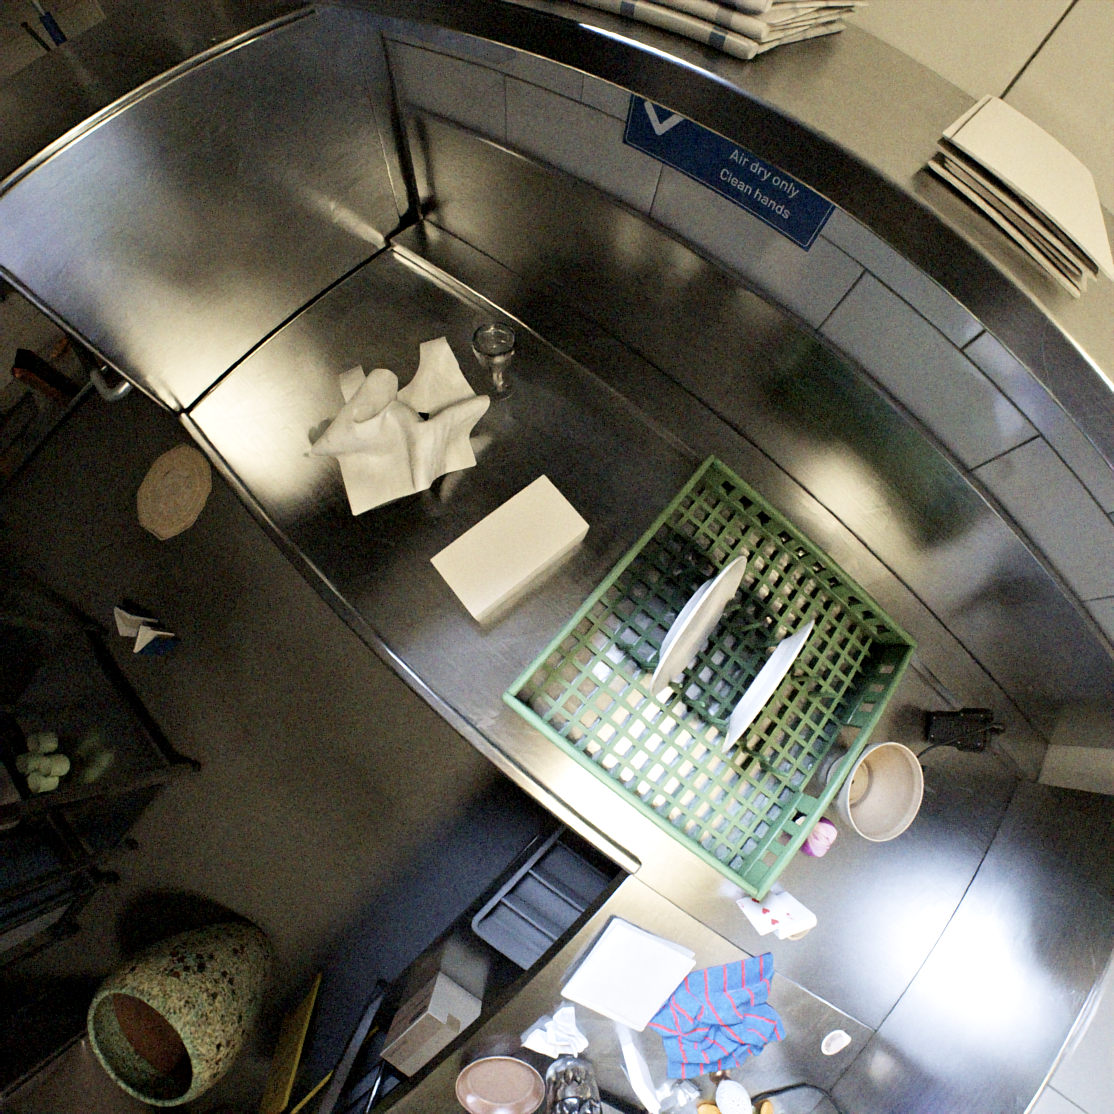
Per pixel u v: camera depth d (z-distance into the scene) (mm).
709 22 163
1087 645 486
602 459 791
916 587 728
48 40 780
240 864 1271
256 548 1583
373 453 742
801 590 741
